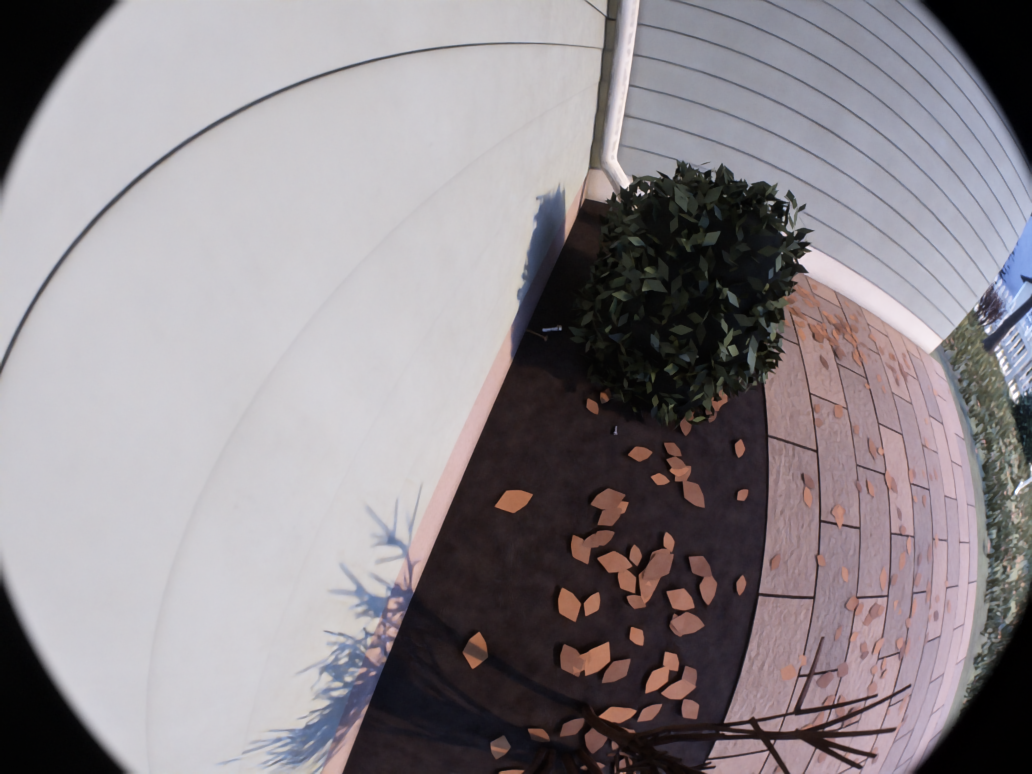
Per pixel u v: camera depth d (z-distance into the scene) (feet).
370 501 0.987
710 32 1.733
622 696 1.347
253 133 0.291
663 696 1.315
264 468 0.525
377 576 1.148
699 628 1.529
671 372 1.758
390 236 0.738
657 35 2.022
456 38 0.561
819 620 1.383
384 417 0.974
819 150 2.177
